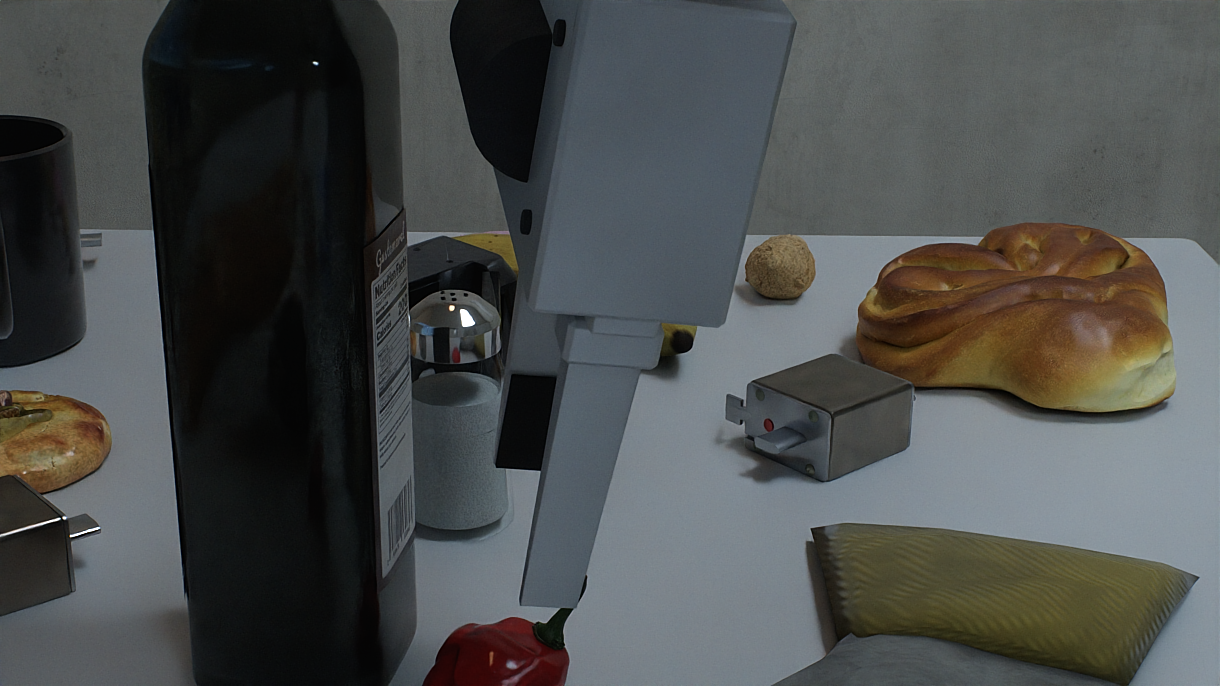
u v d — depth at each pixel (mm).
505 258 851
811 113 1640
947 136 1650
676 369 811
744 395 784
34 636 587
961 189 1669
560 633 548
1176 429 757
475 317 630
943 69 1627
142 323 854
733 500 688
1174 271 948
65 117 1628
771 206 1671
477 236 863
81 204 1658
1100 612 577
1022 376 764
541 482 471
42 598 606
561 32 405
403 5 1597
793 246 887
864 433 710
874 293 825
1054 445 740
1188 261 964
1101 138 1654
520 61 422
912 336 789
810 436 703
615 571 634
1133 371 756
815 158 1655
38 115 1627
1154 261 963
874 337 808
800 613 609
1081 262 810
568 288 422
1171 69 1631
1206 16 1614
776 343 842
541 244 416
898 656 548
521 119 429
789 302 895
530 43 420
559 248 416
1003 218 1680
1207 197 1676
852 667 545
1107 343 757
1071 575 601
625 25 392
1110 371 753
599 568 636
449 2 1597
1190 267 955
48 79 1615
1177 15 1614
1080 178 1667
